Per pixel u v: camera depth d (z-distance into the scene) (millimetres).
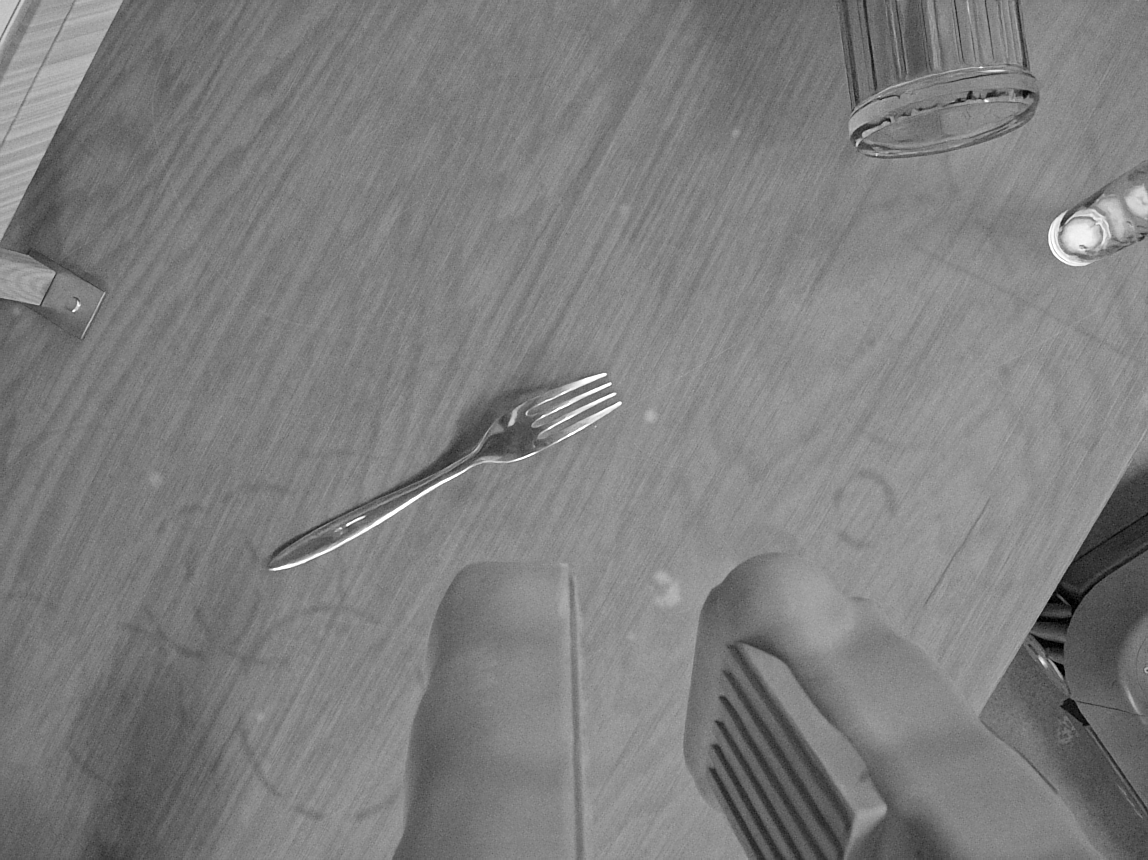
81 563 502
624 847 459
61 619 503
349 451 480
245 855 488
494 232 470
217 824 490
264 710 486
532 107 467
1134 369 427
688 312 456
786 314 449
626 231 460
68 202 504
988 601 435
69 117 504
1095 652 1087
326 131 483
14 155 274
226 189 491
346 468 480
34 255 503
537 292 467
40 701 505
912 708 123
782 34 450
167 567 494
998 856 104
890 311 442
